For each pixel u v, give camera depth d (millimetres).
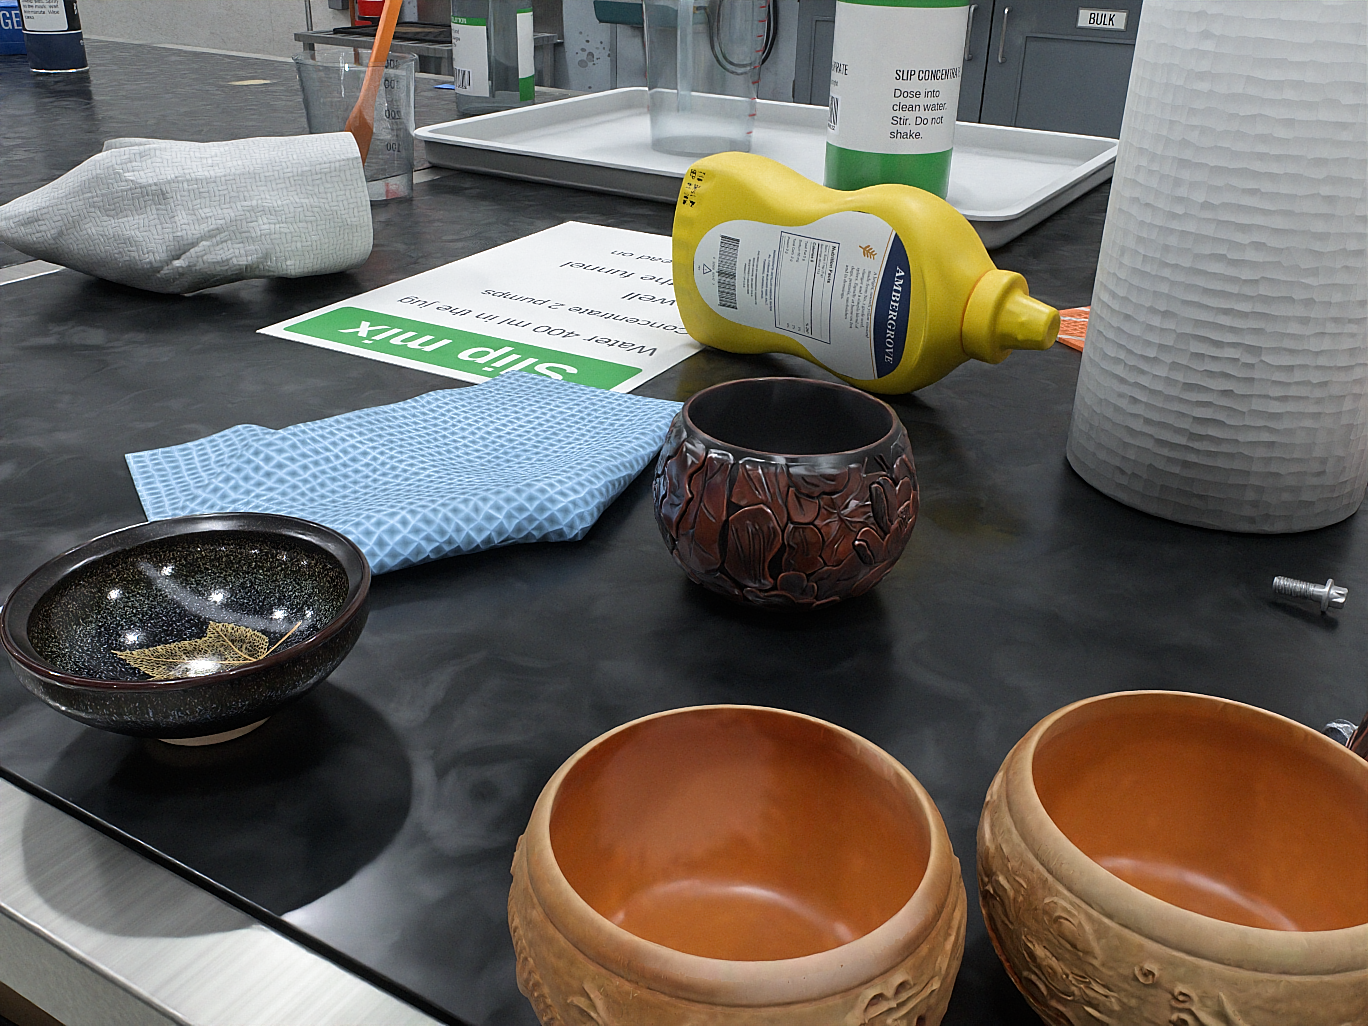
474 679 378
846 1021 210
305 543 378
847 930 277
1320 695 381
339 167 710
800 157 1113
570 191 986
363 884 300
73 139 1130
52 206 688
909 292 552
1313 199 420
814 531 384
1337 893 274
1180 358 459
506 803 328
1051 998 241
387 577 432
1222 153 427
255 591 382
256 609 379
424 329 671
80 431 539
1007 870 247
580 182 983
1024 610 423
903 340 563
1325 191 418
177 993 269
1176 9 430
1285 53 405
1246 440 459
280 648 367
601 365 627
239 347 640
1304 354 442
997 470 525
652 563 446
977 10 3451
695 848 289
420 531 428
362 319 684
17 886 297
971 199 975
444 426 533
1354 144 411
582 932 216
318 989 271
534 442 528
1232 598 433
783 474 382
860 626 411
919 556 455
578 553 451
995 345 550
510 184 1004
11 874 300
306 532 379
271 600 380
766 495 383
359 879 301
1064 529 478
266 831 316
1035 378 627
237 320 679
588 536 463
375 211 911
